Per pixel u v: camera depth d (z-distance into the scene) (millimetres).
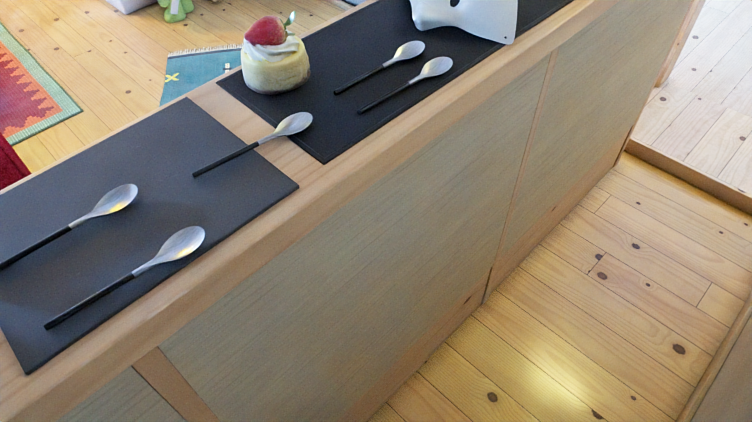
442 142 710
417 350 1229
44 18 2665
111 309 390
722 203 1674
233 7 2663
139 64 2336
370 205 659
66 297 399
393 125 530
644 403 1256
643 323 1399
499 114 802
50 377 360
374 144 511
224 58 2332
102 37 2510
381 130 525
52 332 379
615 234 1604
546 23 654
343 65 602
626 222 1635
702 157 1735
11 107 2144
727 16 2343
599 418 1237
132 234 439
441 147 716
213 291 430
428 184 752
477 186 905
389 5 694
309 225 482
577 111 1102
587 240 1593
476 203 950
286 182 474
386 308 906
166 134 526
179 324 421
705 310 1418
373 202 660
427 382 1311
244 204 458
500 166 935
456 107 568
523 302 1456
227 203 459
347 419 1120
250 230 443
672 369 1310
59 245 434
